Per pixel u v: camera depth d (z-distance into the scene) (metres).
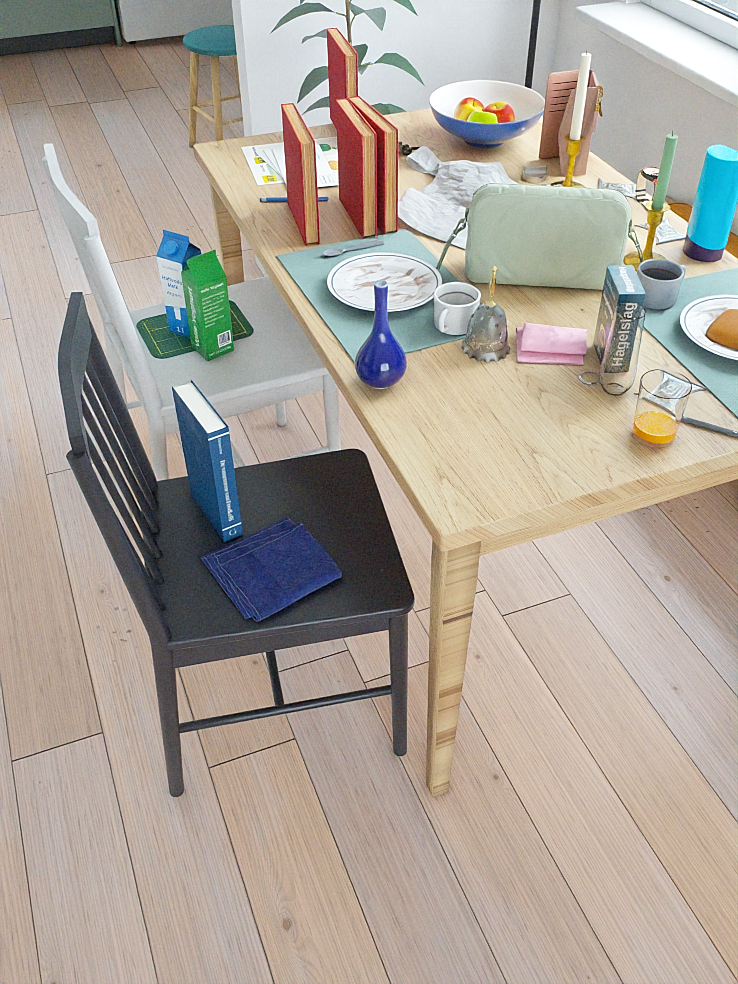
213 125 4.229
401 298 1.720
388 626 1.629
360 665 2.051
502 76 3.112
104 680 2.020
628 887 1.693
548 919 1.651
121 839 1.757
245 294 2.305
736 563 2.275
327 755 1.888
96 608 2.167
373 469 2.523
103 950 1.611
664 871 1.715
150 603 1.455
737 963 1.598
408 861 1.728
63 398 1.297
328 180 2.082
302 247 1.872
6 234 3.478
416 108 3.068
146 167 3.905
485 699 1.987
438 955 1.606
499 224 1.681
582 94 1.915
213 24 5.036
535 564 2.271
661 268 1.721
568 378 1.552
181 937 1.627
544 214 1.660
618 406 1.497
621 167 2.947
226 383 2.037
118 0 4.811
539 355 1.596
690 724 1.943
